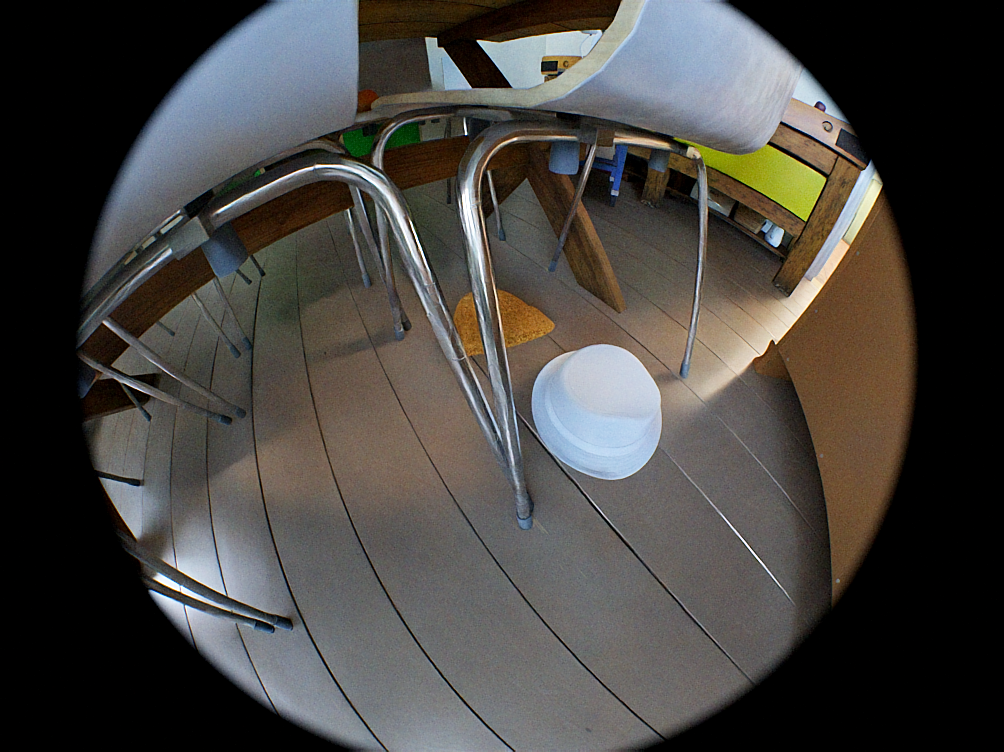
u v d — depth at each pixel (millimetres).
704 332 596
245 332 604
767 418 429
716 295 706
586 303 651
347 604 255
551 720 147
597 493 375
